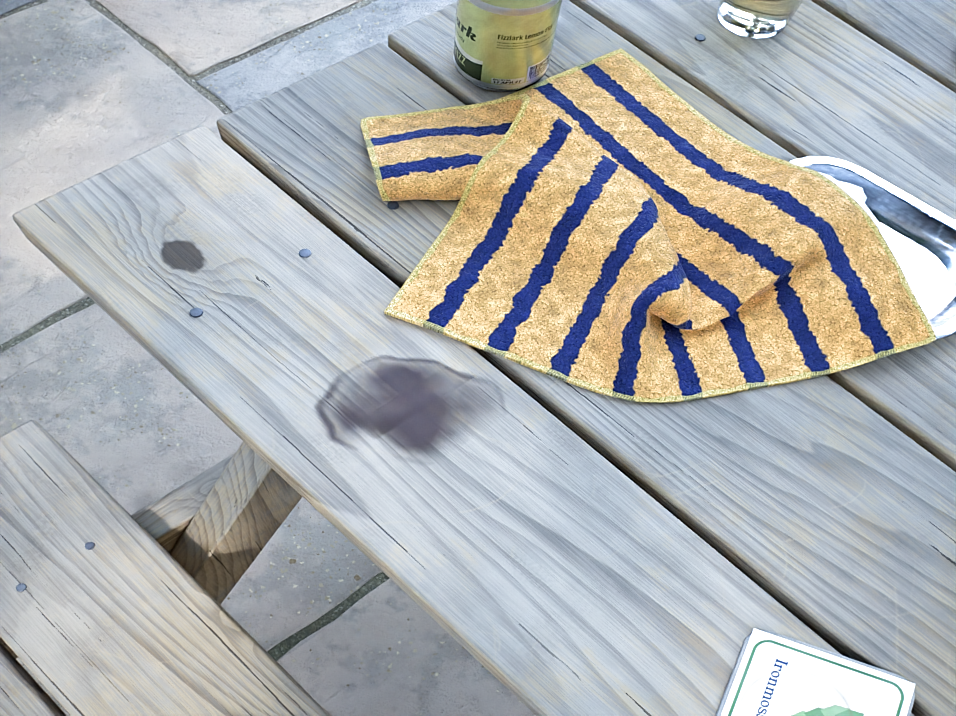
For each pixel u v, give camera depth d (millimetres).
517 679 568
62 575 859
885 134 786
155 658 834
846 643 597
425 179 698
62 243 675
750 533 621
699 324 673
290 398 637
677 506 631
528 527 610
